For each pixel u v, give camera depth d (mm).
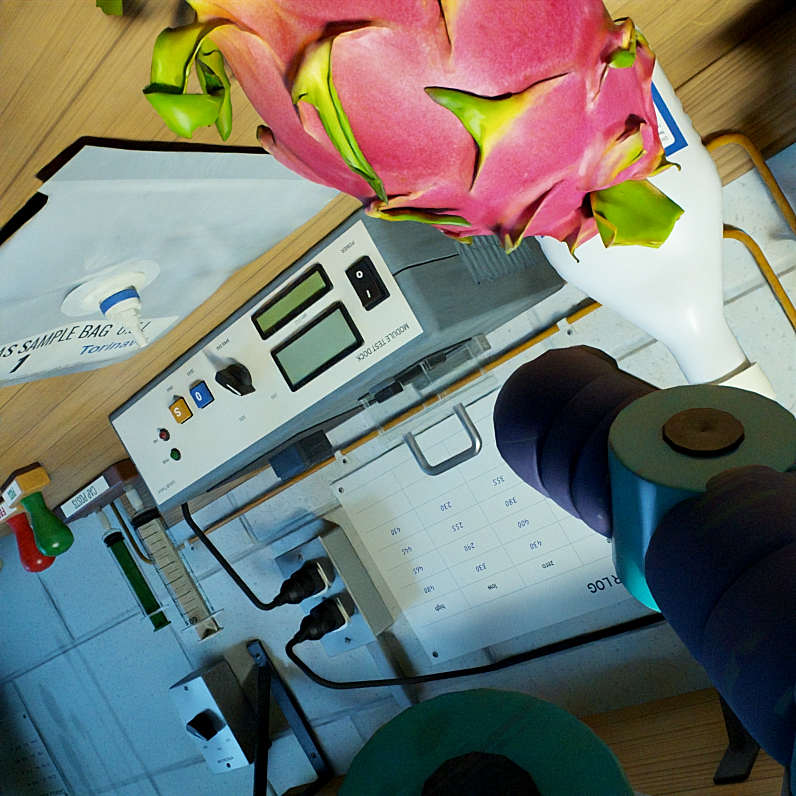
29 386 461
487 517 786
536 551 769
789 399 623
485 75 184
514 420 90
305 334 504
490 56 182
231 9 182
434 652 866
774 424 77
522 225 209
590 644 770
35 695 1324
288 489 914
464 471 785
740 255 612
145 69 239
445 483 800
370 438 824
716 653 67
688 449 75
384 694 925
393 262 461
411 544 843
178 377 574
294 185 359
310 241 476
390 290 466
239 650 1034
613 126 204
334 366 501
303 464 623
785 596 63
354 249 470
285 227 387
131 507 1040
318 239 481
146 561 1067
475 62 182
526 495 757
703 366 413
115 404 606
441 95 182
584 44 193
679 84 586
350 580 864
